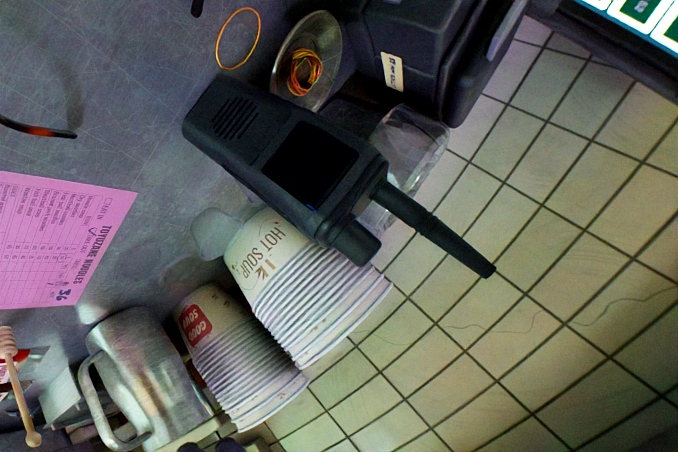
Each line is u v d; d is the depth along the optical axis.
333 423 0.300
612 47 0.090
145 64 0.155
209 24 0.154
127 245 0.250
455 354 0.217
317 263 0.251
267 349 0.301
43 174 0.170
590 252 0.134
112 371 0.279
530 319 0.166
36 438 0.175
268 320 0.283
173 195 0.236
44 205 0.184
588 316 0.126
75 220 0.204
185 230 0.277
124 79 0.155
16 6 0.109
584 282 0.134
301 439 0.324
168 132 0.193
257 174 0.140
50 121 0.152
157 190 0.224
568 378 0.127
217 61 0.172
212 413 0.335
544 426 0.129
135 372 0.267
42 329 0.277
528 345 0.161
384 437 0.245
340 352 0.328
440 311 0.244
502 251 0.202
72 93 0.147
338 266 0.241
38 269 0.218
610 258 0.120
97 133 0.170
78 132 0.164
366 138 0.219
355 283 0.224
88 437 0.456
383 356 0.282
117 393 0.268
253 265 0.303
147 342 0.290
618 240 0.117
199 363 0.337
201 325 0.348
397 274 0.296
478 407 0.181
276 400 0.255
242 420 0.271
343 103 0.249
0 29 0.113
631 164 0.113
